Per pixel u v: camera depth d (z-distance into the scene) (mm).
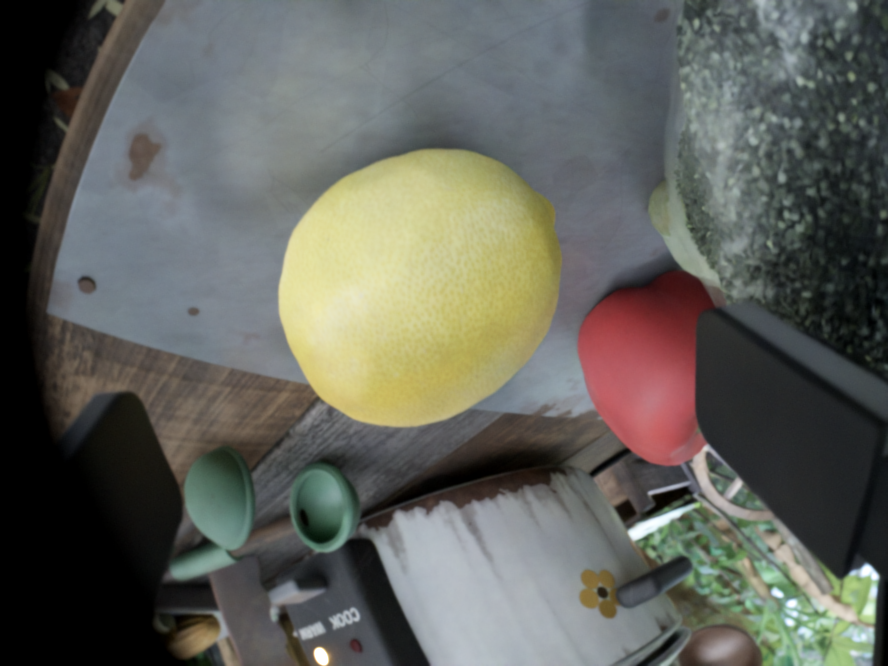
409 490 313
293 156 110
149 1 64
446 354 98
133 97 73
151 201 91
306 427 199
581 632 251
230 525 148
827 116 70
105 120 71
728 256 108
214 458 159
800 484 59
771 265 90
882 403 50
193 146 91
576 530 306
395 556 251
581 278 218
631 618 277
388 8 98
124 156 79
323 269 90
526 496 305
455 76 120
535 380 270
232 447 170
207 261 114
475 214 103
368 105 113
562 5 120
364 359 91
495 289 104
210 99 87
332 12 91
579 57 135
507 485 304
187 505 147
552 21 123
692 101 88
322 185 121
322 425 205
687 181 118
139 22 65
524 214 112
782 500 63
